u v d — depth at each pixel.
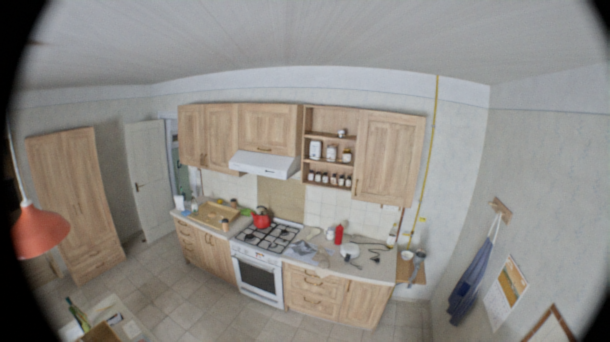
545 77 0.711
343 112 1.952
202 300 1.996
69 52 0.585
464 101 1.595
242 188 2.538
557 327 0.363
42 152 1.081
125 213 2.596
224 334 1.624
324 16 0.742
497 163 1.314
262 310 2.041
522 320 0.586
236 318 1.863
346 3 0.607
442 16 0.562
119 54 0.899
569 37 0.325
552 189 0.657
